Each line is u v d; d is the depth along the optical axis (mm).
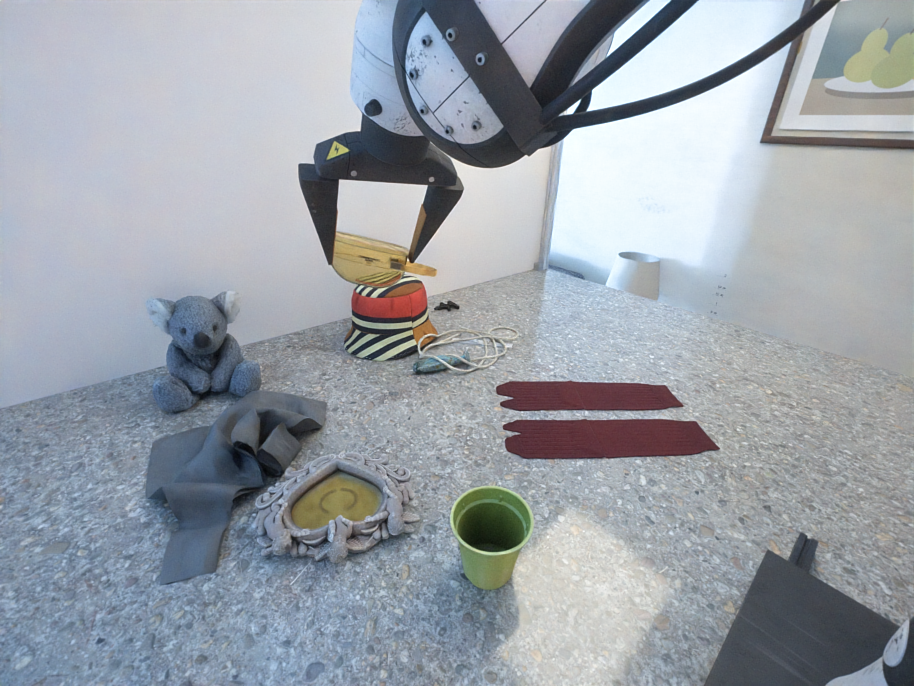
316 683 389
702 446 717
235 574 480
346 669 400
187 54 736
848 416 827
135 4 672
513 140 208
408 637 428
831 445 742
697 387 902
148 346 851
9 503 554
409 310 946
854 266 1370
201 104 773
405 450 681
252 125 840
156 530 527
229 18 758
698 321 1246
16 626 421
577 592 479
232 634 424
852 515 600
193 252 847
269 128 862
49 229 695
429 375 897
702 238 1686
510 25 184
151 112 730
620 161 1846
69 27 633
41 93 637
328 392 822
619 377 925
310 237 1002
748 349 1086
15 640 410
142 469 618
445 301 1301
